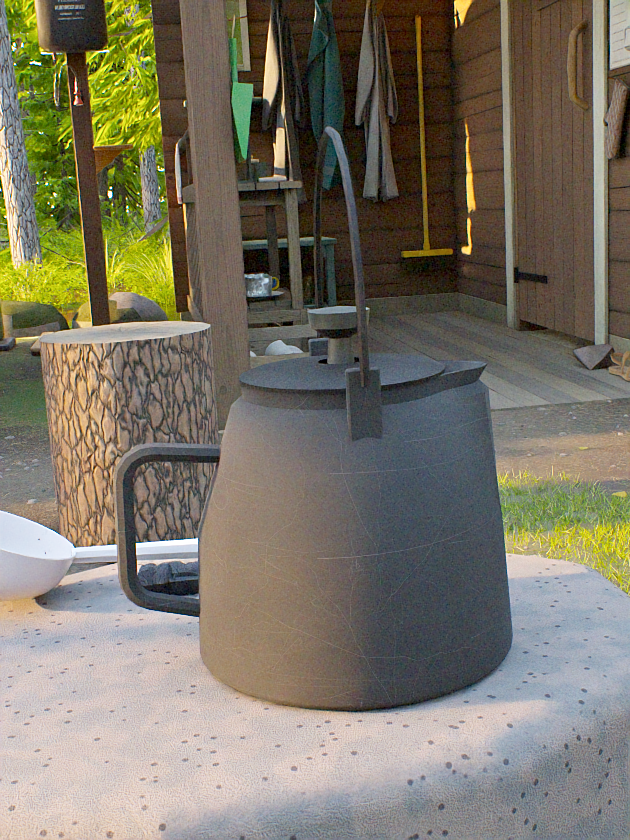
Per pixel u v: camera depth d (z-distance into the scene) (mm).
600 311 4060
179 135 5640
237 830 454
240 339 3188
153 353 2026
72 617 661
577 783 516
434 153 5840
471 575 529
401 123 5789
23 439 3290
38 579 661
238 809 456
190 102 3050
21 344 5664
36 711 540
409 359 572
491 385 3702
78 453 2060
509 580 681
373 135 5636
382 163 5660
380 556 507
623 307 3907
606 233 3973
